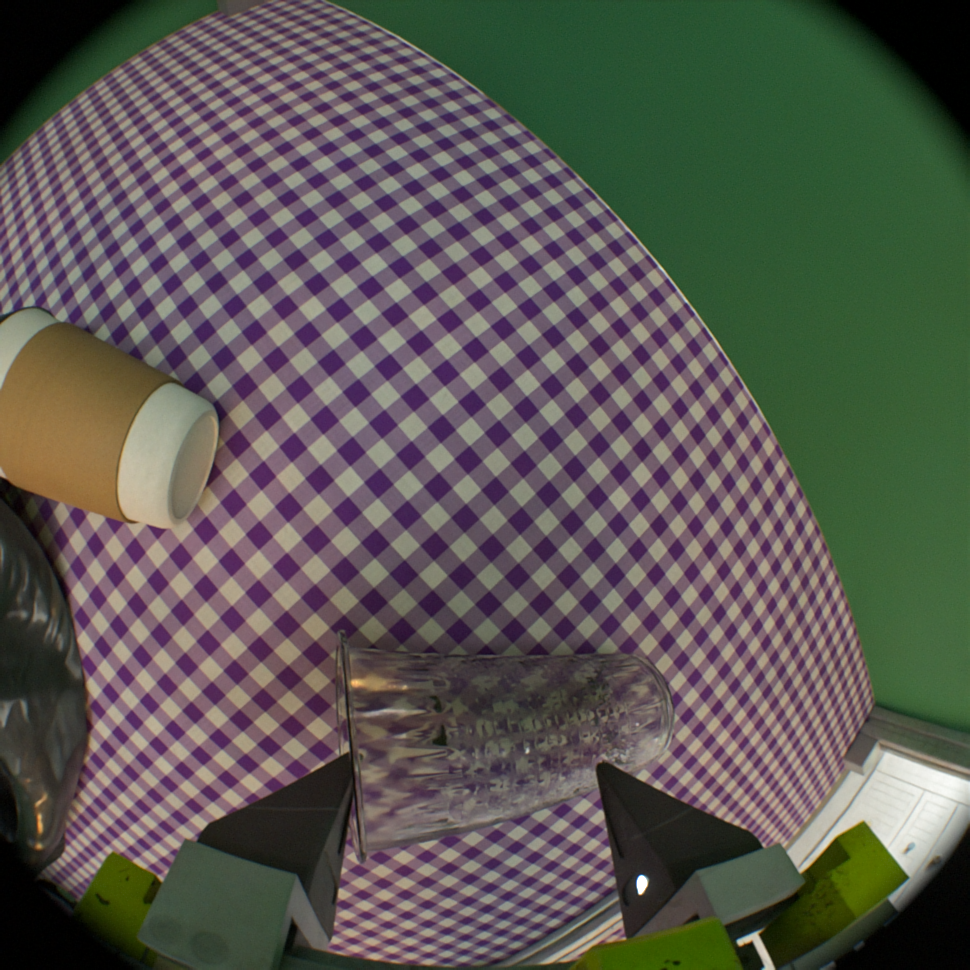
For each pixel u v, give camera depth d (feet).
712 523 0.645
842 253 0.360
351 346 0.525
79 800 0.367
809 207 0.355
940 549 0.444
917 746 0.575
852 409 0.500
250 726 0.472
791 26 0.167
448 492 0.548
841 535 0.671
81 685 0.394
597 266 0.613
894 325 0.355
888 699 0.748
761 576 0.673
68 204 0.398
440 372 0.550
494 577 0.558
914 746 0.585
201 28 0.434
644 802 0.297
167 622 0.453
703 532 0.640
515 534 0.566
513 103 0.563
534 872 0.557
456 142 0.568
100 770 0.394
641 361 0.623
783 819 0.721
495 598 0.557
